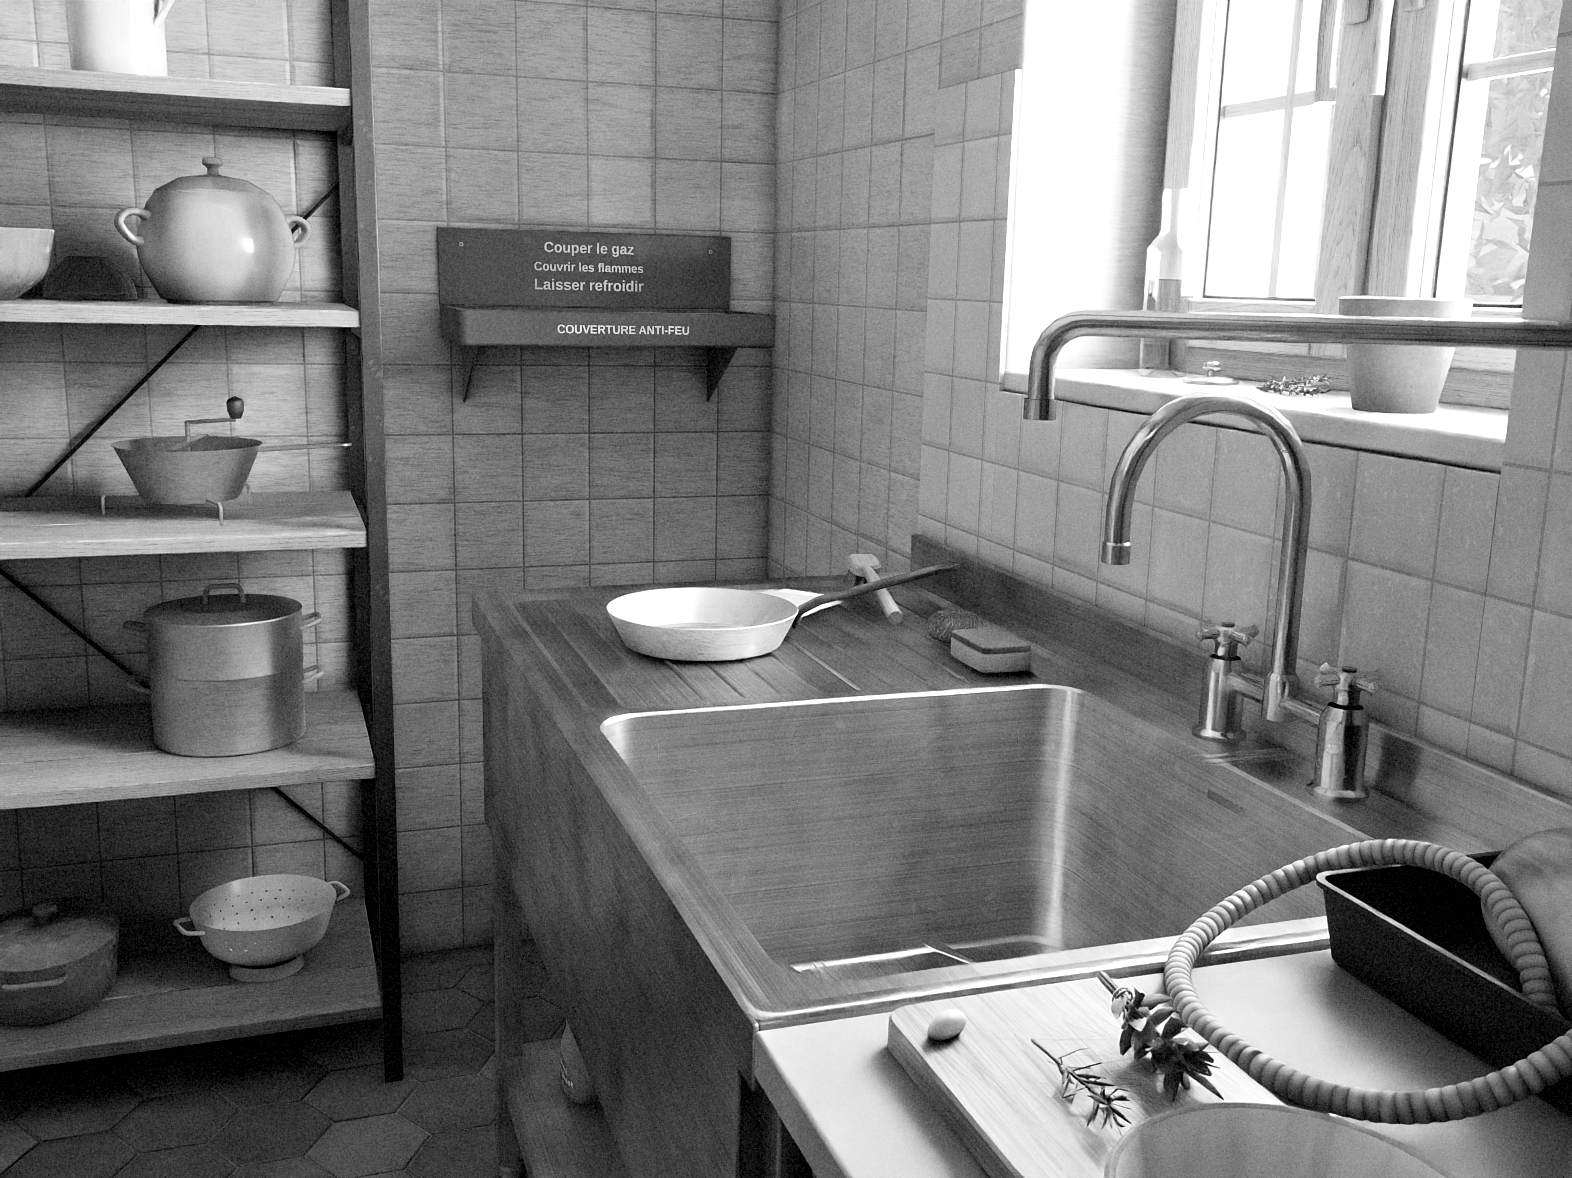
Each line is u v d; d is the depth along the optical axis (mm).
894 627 2007
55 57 2515
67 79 2108
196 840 2841
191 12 2566
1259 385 1756
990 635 1827
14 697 2689
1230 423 1597
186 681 2424
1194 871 1496
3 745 2492
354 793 2920
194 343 2668
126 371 2642
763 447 3051
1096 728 1668
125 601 2717
